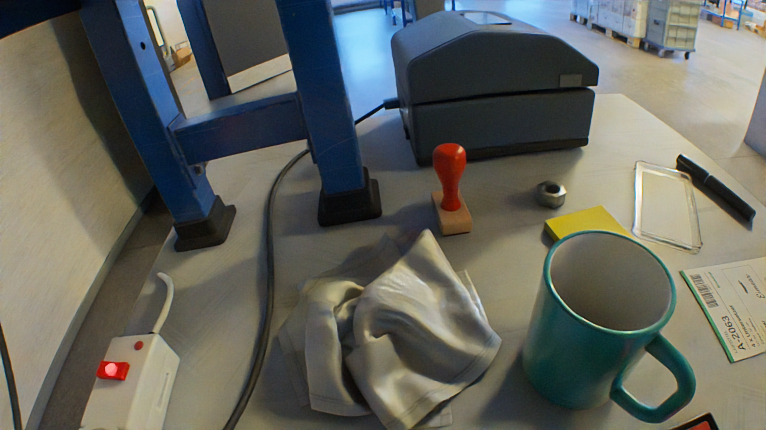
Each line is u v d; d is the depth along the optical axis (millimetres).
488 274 328
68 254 1511
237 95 3903
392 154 516
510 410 233
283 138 362
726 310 245
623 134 489
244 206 473
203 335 319
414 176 465
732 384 199
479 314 296
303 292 328
